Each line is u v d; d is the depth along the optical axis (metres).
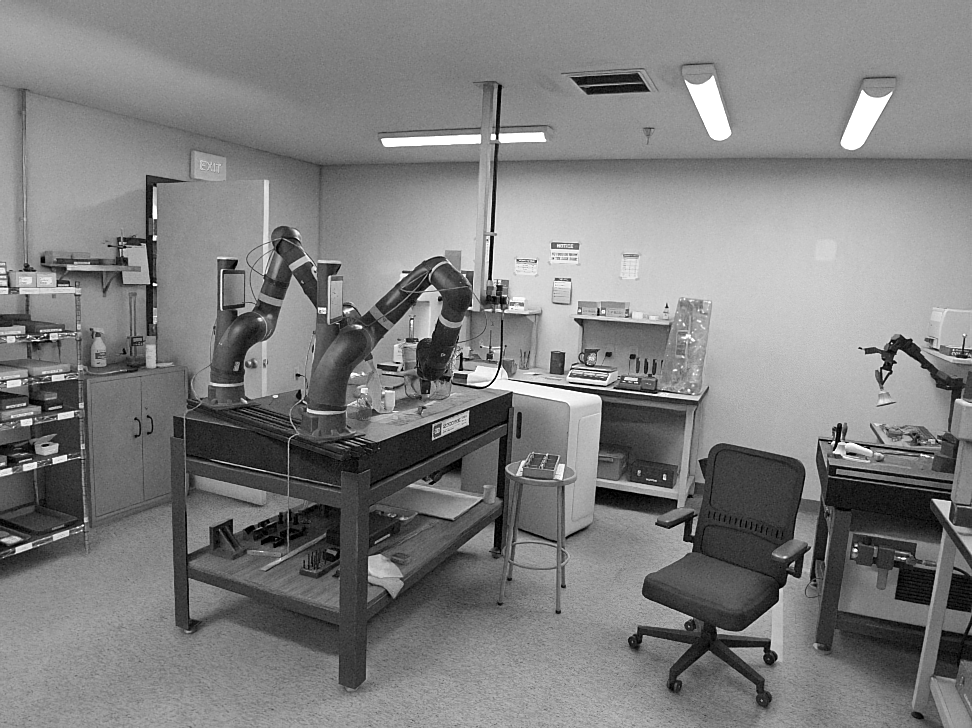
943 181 4.355
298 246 2.686
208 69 3.243
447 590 3.453
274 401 3.170
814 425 4.837
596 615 3.264
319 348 2.349
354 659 2.515
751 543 2.954
